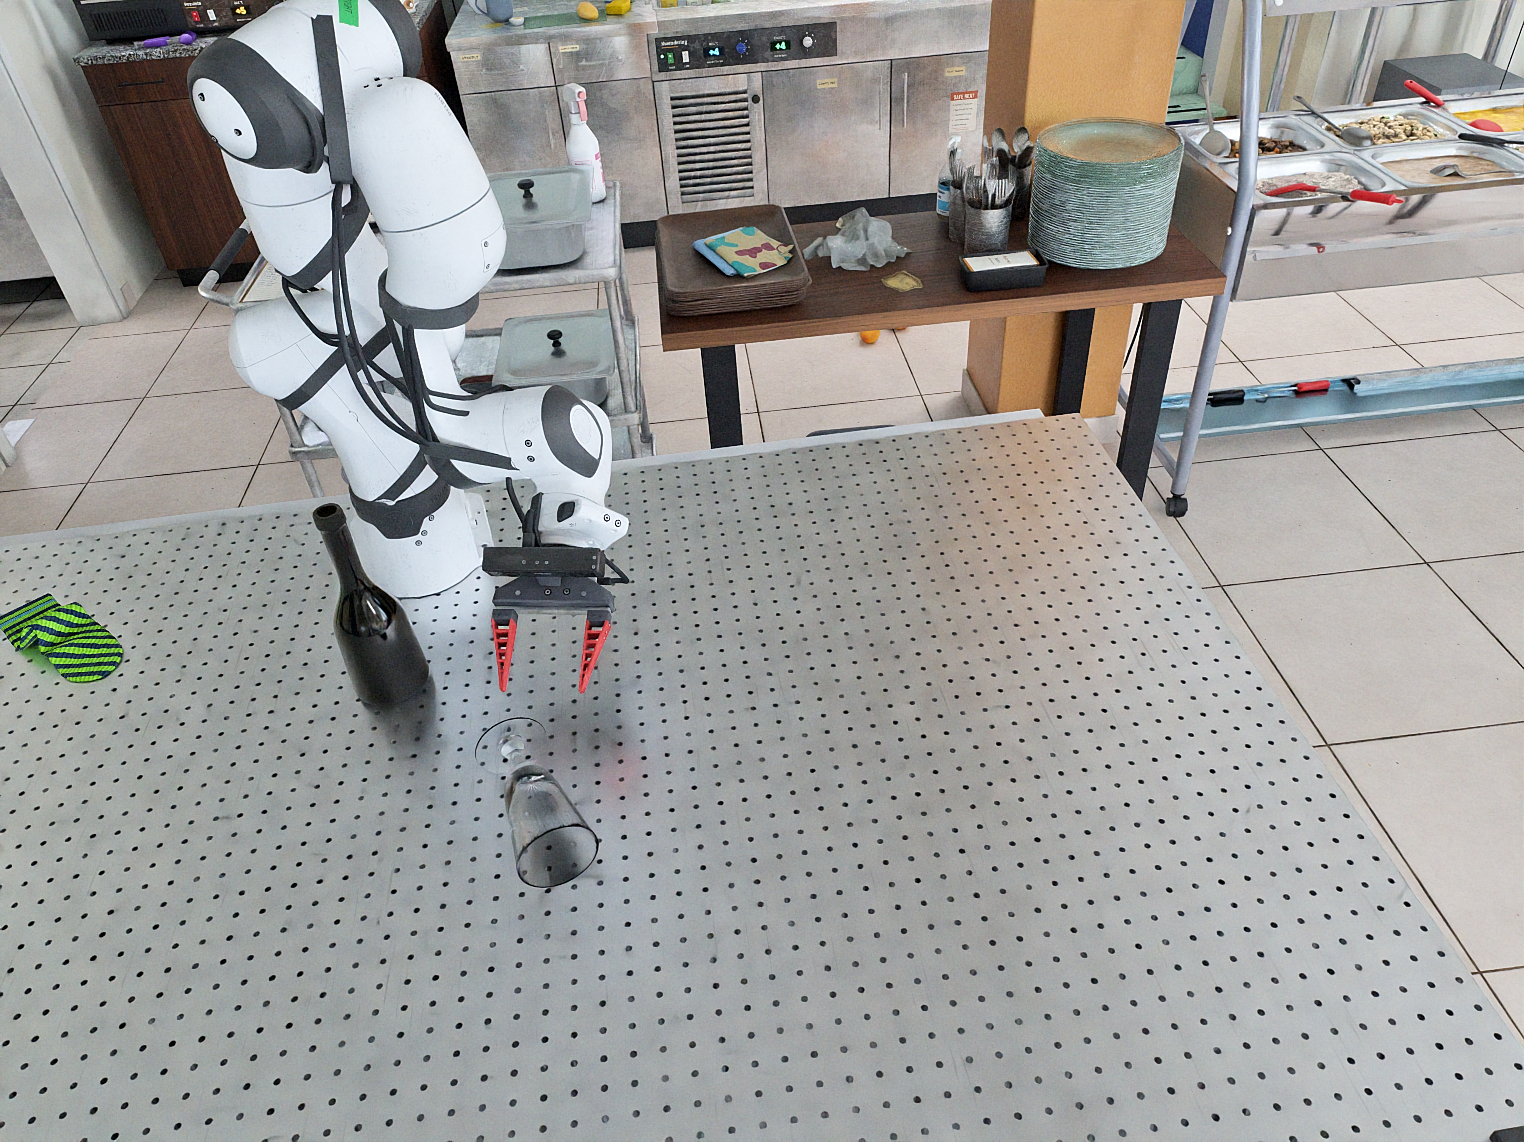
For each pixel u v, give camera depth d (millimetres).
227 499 3220
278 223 1070
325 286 1131
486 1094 894
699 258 2390
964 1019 919
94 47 3904
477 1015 948
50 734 1245
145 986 989
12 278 4197
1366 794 2159
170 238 4252
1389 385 3123
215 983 987
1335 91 4460
